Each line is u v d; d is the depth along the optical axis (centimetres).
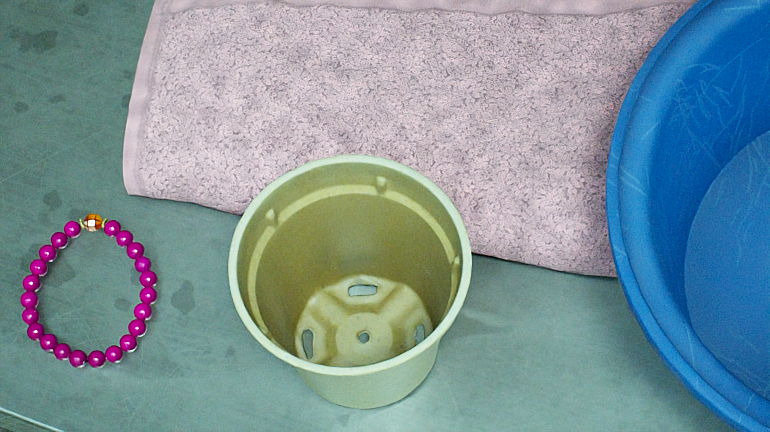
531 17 92.4
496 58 91.5
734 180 90.8
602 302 88.9
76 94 95.9
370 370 79.2
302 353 88.6
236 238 82.3
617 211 81.1
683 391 86.7
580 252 87.2
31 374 89.3
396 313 89.1
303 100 90.7
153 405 88.2
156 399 88.3
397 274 89.4
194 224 92.2
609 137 88.3
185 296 90.6
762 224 89.7
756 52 87.7
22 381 89.1
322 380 83.5
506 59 91.4
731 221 89.9
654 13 91.3
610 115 89.0
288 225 85.0
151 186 91.7
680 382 78.3
